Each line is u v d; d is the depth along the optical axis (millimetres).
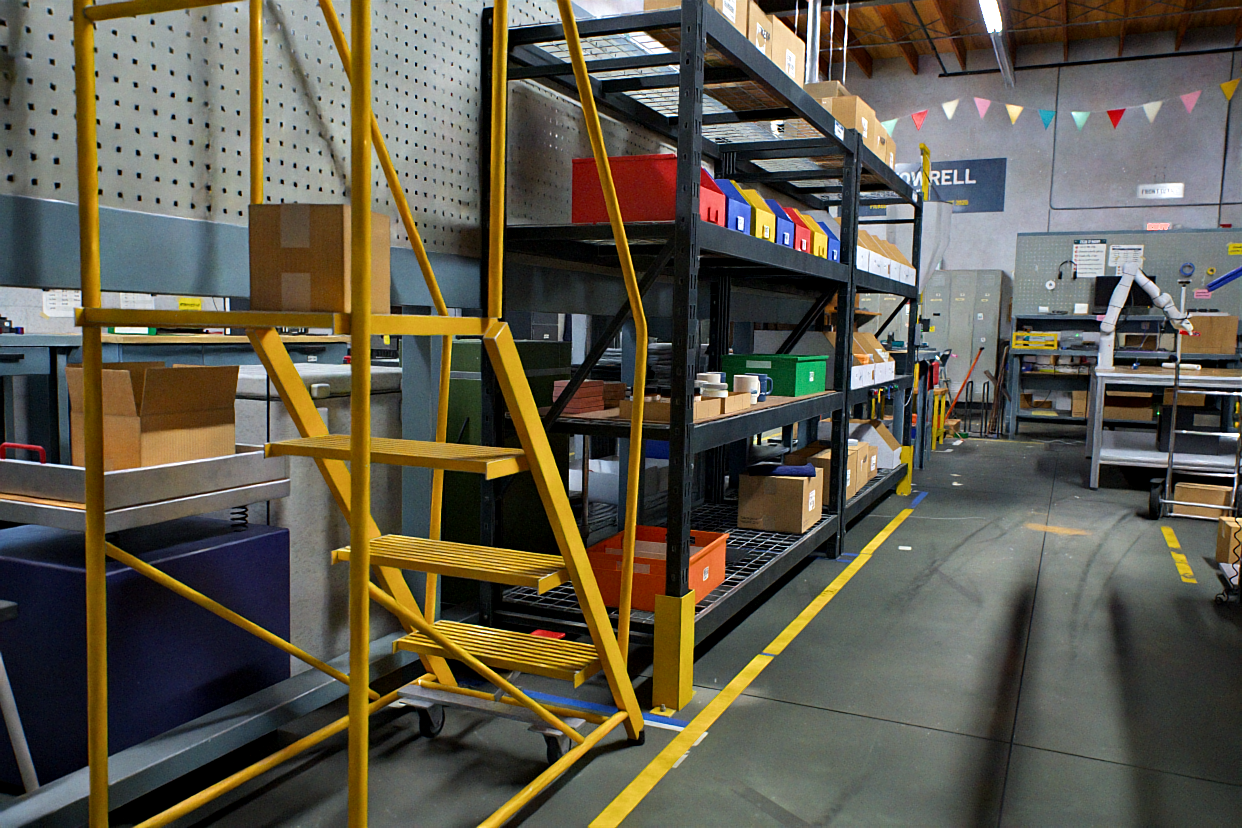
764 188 5126
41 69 1576
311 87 2113
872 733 2478
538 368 3360
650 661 2968
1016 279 9979
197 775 2178
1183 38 12280
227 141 1916
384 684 2737
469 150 2662
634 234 2628
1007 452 8456
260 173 1887
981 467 7467
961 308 13132
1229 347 8661
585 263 3324
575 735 2062
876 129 4854
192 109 1839
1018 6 11494
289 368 1984
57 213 1611
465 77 2626
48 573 1969
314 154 2132
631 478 2266
